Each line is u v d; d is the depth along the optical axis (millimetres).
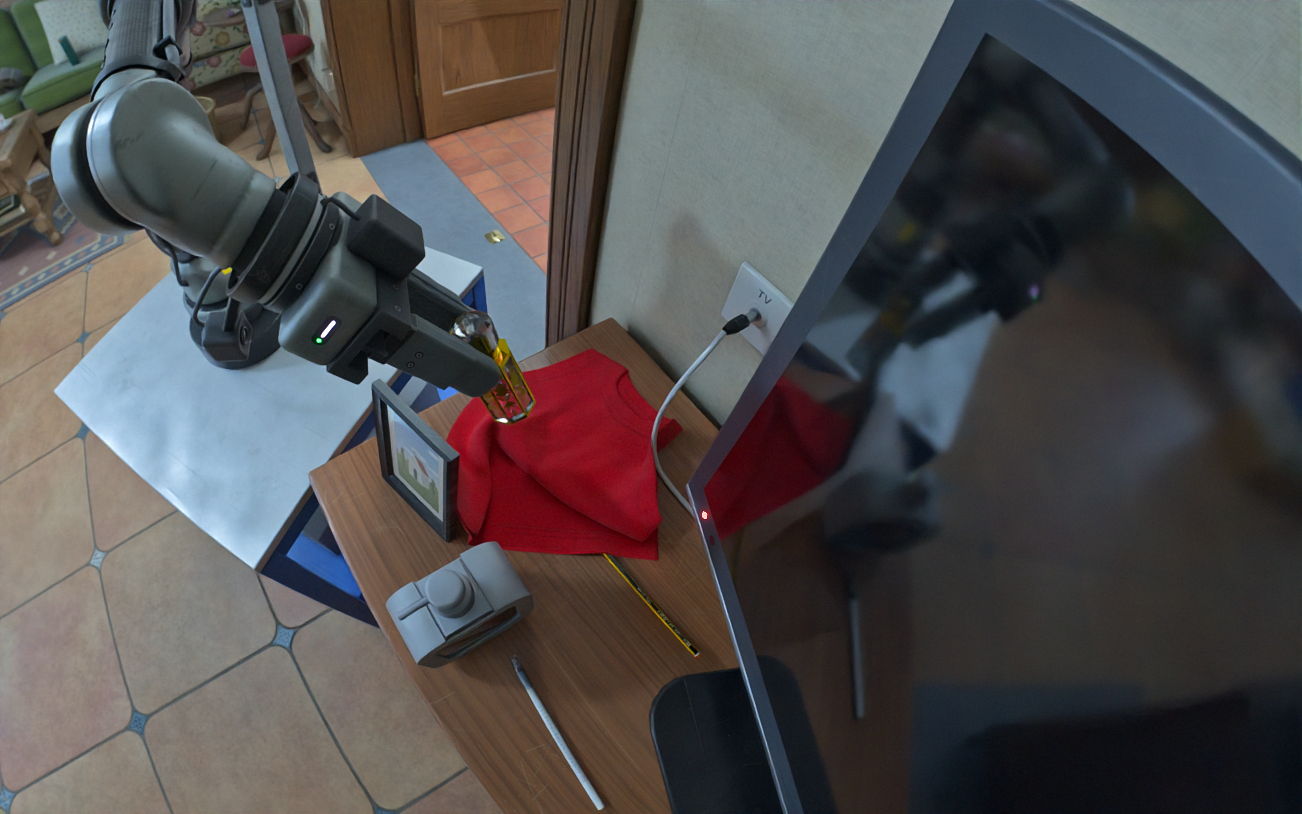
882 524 222
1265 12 104
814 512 279
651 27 420
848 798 246
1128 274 102
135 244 1387
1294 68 105
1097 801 101
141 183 128
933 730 184
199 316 517
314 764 741
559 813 365
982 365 160
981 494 164
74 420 980
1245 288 71
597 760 399
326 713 807
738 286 506
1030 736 133
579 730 413
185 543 914
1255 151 62
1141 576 101
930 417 188
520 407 346
